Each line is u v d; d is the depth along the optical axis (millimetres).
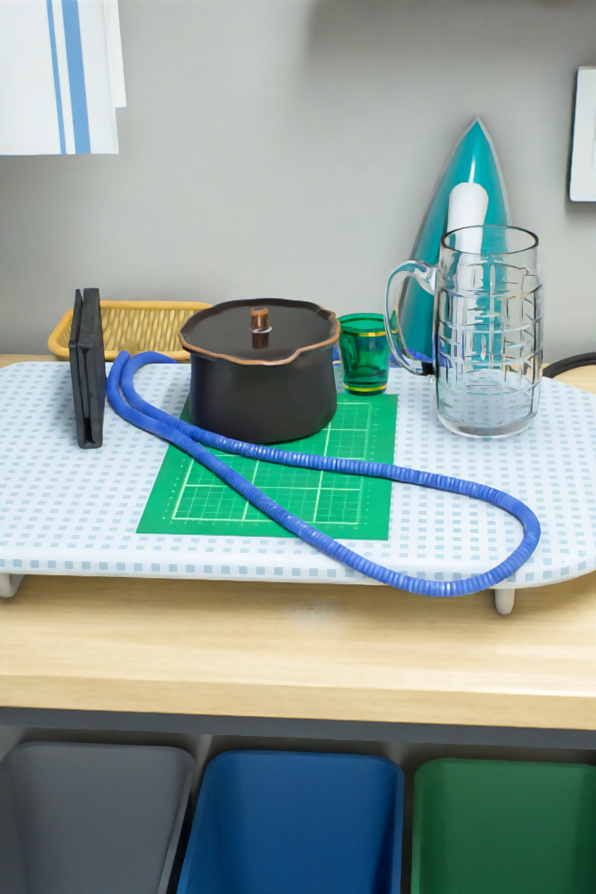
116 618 1023
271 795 1516
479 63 1311
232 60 1329
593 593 1041
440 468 1079
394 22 1301
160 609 1033
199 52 1329
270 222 1396
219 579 977
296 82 1333
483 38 1300
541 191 1359
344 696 951
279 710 961
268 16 1309
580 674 952
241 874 1561
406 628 1005
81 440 1114
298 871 1555
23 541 992
